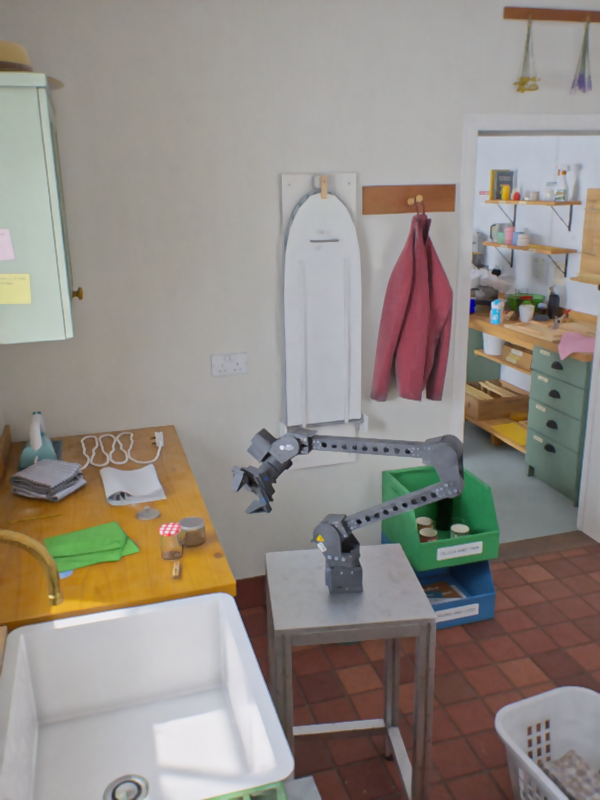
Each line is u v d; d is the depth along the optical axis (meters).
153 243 2.631
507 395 5.169
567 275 4.715
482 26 2.752
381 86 2.708
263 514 3.063
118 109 2.477
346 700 2.588
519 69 2.806
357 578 1.869
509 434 4.789
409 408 3.122
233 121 2.593
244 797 1.034
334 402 2.950
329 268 2.787
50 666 1.564
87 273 2.595
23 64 1.845
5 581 1.714
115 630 1.585
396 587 1.898
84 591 1.664
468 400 5.195
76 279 2.590
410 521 2.897
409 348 2.876
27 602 1.625
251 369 2.871
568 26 2.849
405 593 1.869
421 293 2.805
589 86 2.944
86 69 2.417
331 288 2.812
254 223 2.716
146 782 1.424
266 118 2.623
